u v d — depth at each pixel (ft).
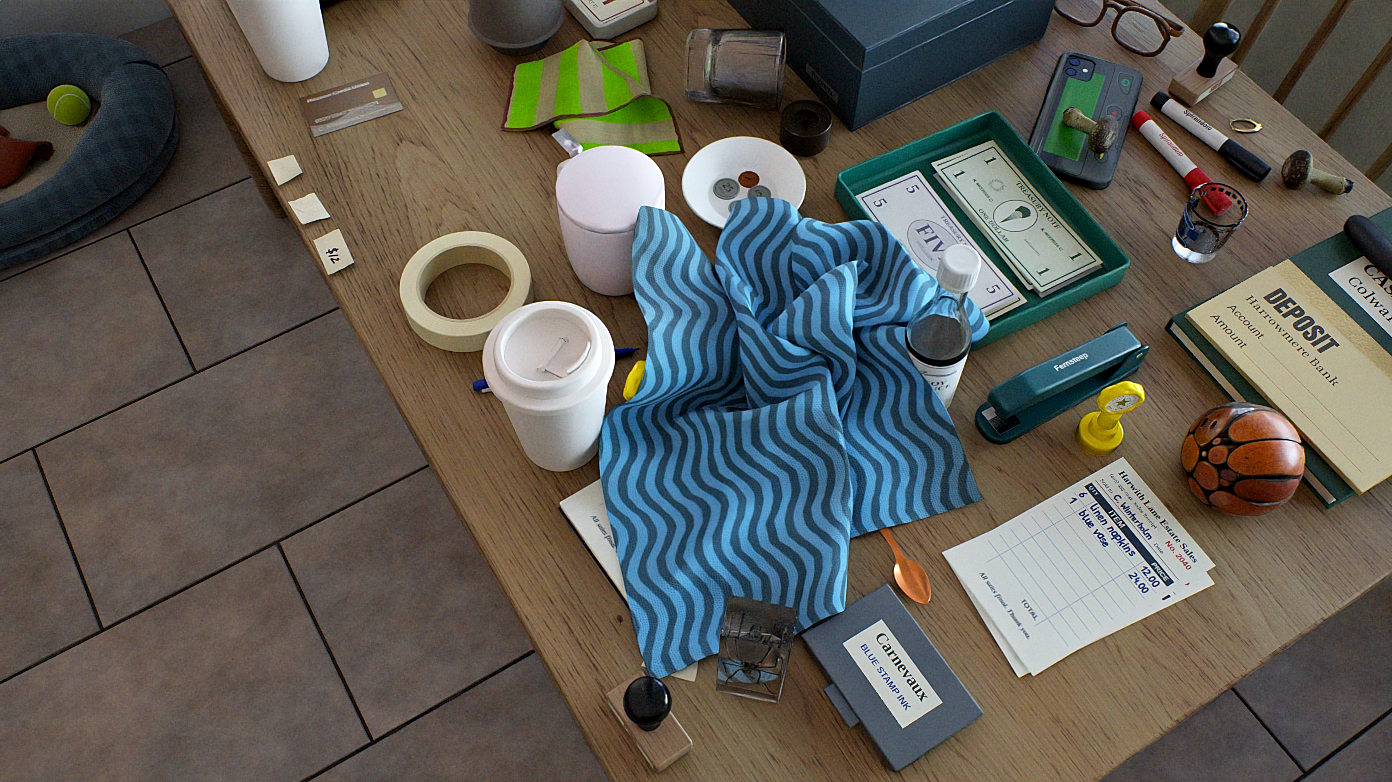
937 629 2.854
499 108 3.715
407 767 5.099
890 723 2.683
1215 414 2.942
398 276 3.381
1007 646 2.830
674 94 3.750
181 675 5.299
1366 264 3.351
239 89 3.751
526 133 3.663
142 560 5.580
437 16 3.925
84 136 6.402
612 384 3.201
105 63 6.600
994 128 3.637
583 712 2.746
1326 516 3.013
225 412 5.992
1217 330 3.208
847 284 2.987
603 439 2.996
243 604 5.471
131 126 6.425
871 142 3.652
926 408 2.997
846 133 3.670
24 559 5.579
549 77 3.724
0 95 6.682
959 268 2.648
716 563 2.883
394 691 5.268
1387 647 5.398
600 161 3.160
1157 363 3.245
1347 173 3.599
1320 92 6.065
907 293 2.992
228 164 6.832
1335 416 3.073
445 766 5.102
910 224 3.447
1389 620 5.464
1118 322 3.314
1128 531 2.982
